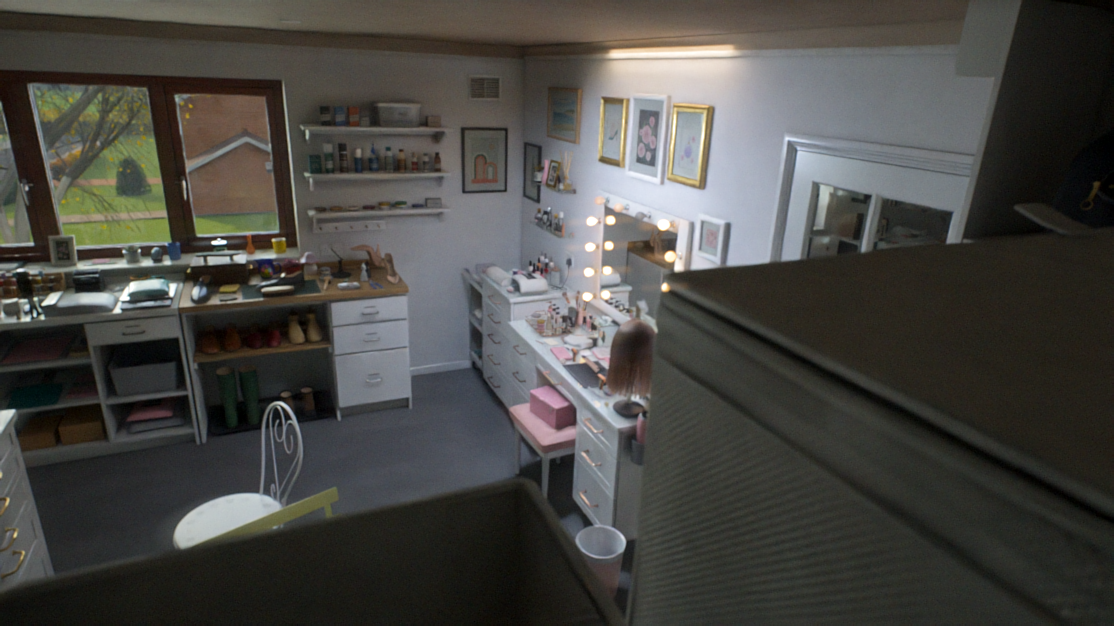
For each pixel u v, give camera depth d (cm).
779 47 244.4
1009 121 143.8
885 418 13.6
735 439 18.4
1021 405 12.9
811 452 15.7
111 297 370.3
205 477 371.1
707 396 19.3
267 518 192.6
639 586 24.2
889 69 205.3
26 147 382.2
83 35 359.1
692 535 20.8
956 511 12.3
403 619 21.0
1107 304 20.0
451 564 21.1
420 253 479.9
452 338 512.7
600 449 313.9
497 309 440.4
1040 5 136.1
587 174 398.1
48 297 358.0
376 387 438.6
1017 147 147.8
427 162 449.9
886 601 14.3
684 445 20.6
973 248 26.1
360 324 420.9
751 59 260.2
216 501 281.0
